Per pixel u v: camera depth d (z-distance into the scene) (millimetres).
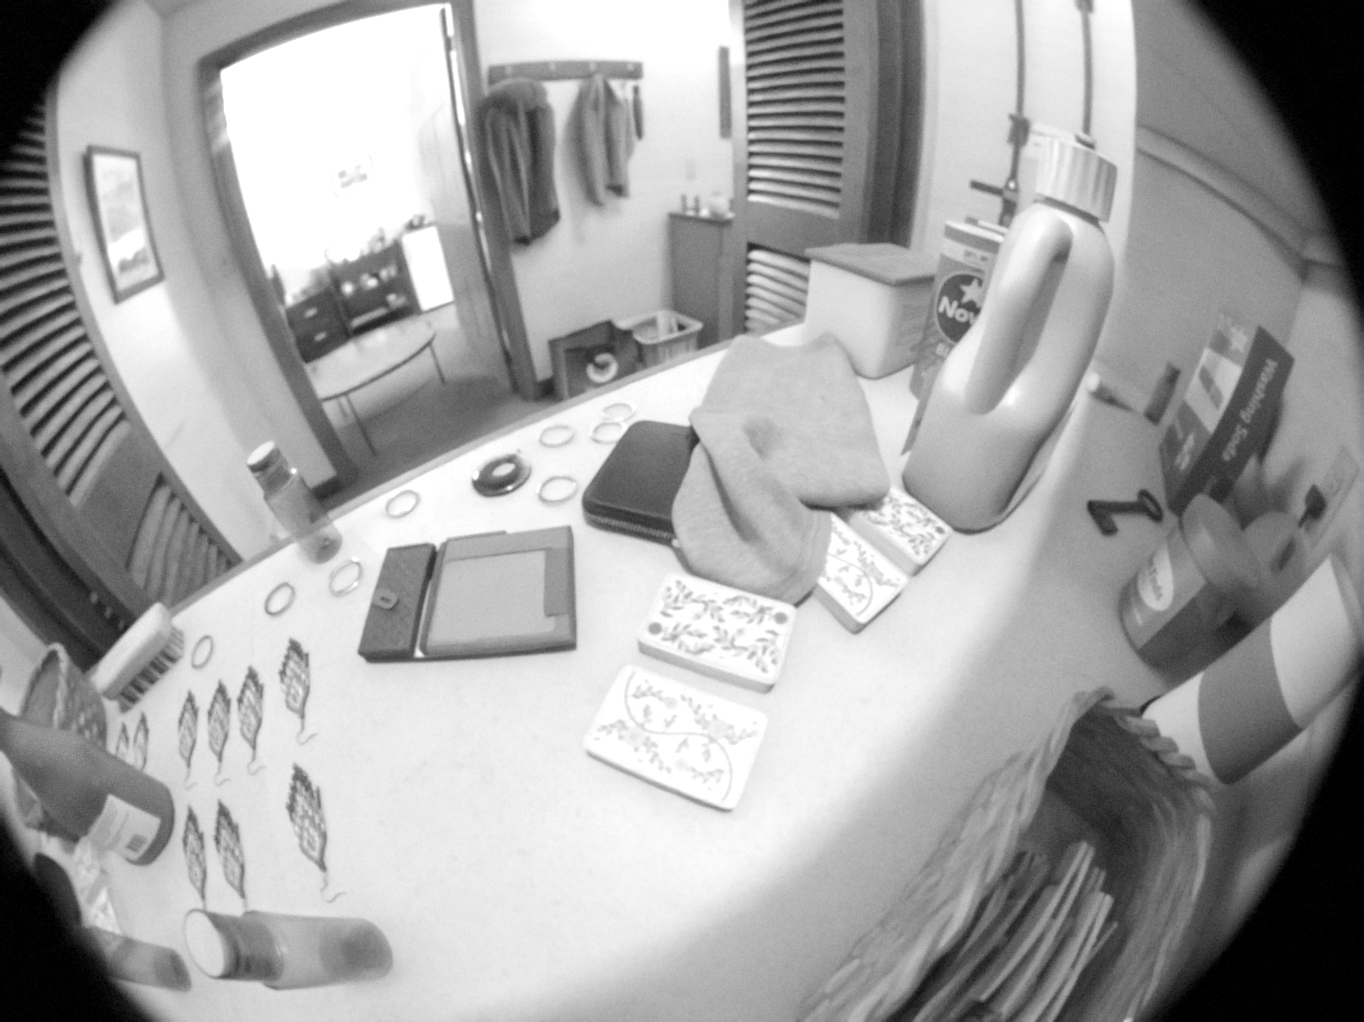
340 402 2242
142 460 352
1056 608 201
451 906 119
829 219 673
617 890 131
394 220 3310
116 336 410
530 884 132
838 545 244
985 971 56
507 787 166
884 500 267
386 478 1799
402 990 80
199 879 80
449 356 2772
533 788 166
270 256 2684
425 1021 70
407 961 93
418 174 3168
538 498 307
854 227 635
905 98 497
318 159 2454
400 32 1599
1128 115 204
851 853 133
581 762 176
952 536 256
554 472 330
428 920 112
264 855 113
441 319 3468
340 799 150
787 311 910
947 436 236
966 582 228
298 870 114
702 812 156
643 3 1175
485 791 164
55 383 151
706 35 1418
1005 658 186
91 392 230
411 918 111
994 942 64
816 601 232
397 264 3596
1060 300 167
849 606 213
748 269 943
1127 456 303
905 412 367
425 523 297
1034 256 145
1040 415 190
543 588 234
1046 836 105
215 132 609
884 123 538
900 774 155
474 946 106
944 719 170
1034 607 205
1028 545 241
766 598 222
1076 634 184
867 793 152
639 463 295
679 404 390
